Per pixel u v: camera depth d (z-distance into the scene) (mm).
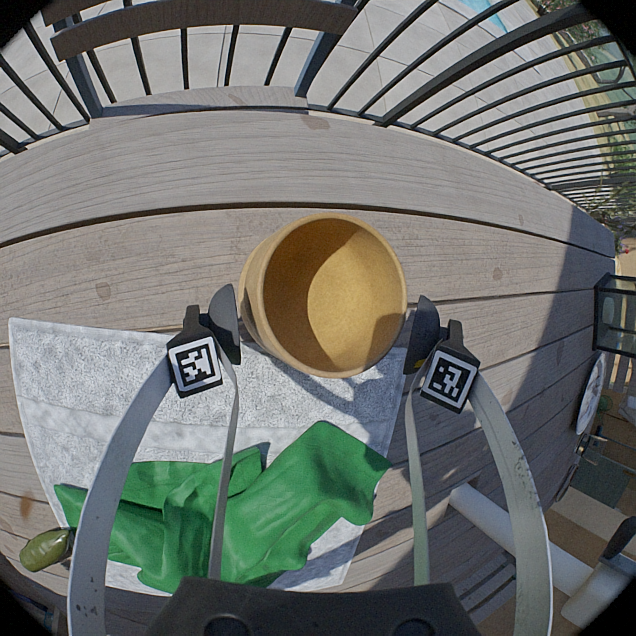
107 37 160
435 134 896
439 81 544
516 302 283
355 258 182
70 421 148
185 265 171
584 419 459
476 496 283
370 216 208
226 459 63
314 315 189
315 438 200
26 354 131
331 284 191
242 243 181
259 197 180
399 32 376
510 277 273
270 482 178
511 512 51
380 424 231
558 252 316
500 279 267
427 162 219
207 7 181
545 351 327
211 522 175
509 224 265
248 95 410
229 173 171
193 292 175
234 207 189
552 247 307
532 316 300
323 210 196
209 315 127
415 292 229
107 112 327
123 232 154
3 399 125
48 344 138
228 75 528
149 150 150
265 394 195
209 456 187
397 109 745
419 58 468
